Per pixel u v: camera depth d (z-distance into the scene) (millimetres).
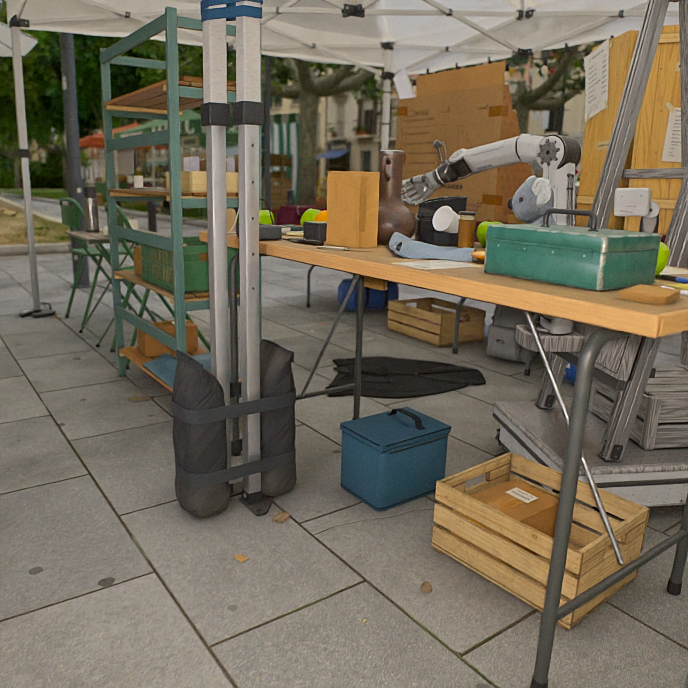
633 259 1017
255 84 1480
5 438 2144
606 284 984
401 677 1140
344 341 3636
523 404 2132
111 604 1315
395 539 1601
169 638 1222
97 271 3786
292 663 1168
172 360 2534
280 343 3552
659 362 3364
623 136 1888
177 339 2166
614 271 990
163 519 1663
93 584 1379
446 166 2074
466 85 3034
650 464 1677
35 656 1155
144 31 2081
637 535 1388
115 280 2754
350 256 1367
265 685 1112
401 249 1385
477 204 3071
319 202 4320
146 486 1841
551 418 2006
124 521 1645
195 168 2137
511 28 4320
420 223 1716
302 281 5850
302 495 1818
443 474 1855
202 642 1215
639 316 814
